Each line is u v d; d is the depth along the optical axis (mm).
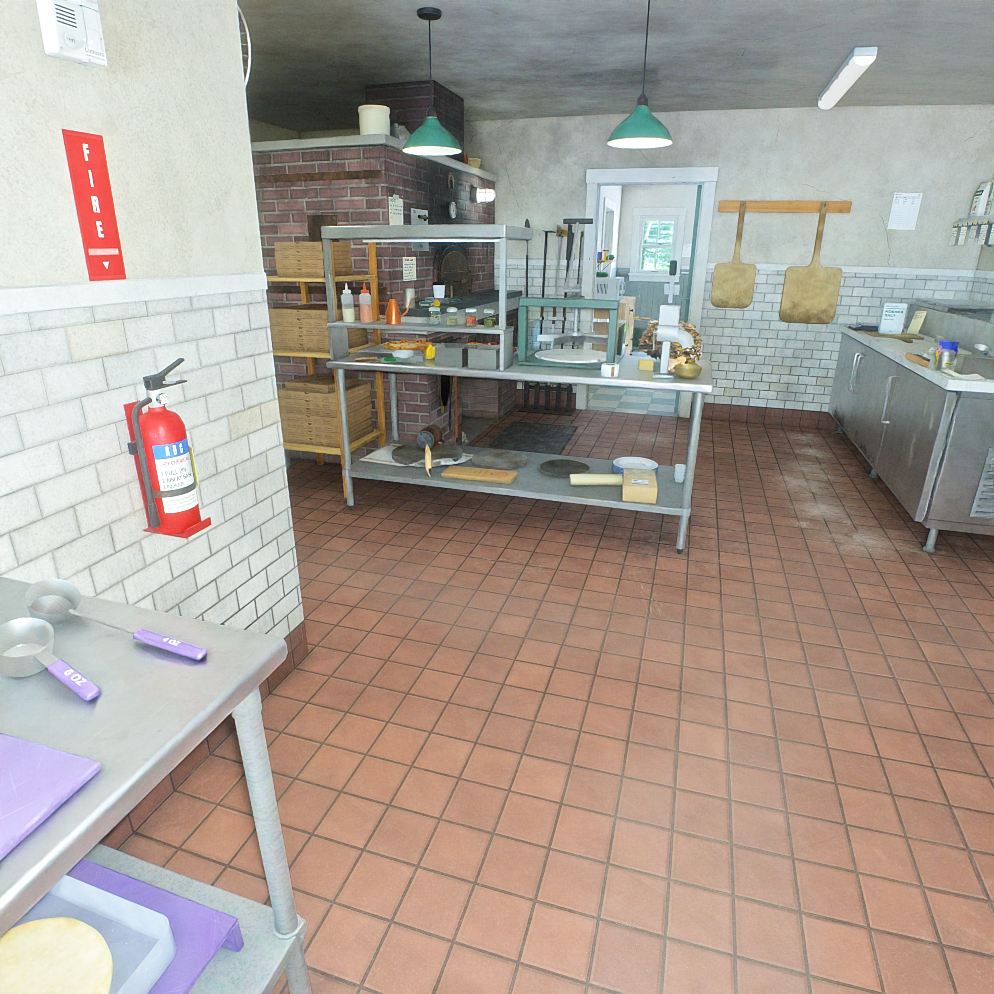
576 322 3387
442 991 1284
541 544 3311
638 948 1369
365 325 3263
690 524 3565
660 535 3424
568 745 1958
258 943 1132
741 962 1337
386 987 1290
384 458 3847
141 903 1122
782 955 1349
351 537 3376
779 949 1362
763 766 1873
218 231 1693
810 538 3396
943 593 2839
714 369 5669
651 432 5385
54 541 1336
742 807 1731
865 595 2824
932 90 4143
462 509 3752
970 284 4857
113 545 1486
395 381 4075
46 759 706
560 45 3471
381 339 4107
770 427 5579
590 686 2228
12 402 1214
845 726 2031
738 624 2603
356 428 4023
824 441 5176
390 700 2151
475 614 2669
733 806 1735
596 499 3238
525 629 2565
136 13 1358
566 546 3290
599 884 1516
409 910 1451
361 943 1377
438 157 4369
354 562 3106
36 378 1256
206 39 1560
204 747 1878
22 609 1029
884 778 1822
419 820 1691
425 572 3015
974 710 2094
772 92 4376
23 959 1003
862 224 4943
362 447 4434
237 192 1743
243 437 1897
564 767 1873
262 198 4013
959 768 1852
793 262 5186
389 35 3319
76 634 964
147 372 1524
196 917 1101
